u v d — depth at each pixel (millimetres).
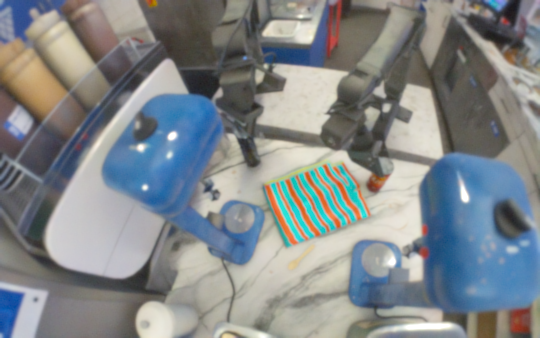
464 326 980
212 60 1481
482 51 1169
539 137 682
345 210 598
